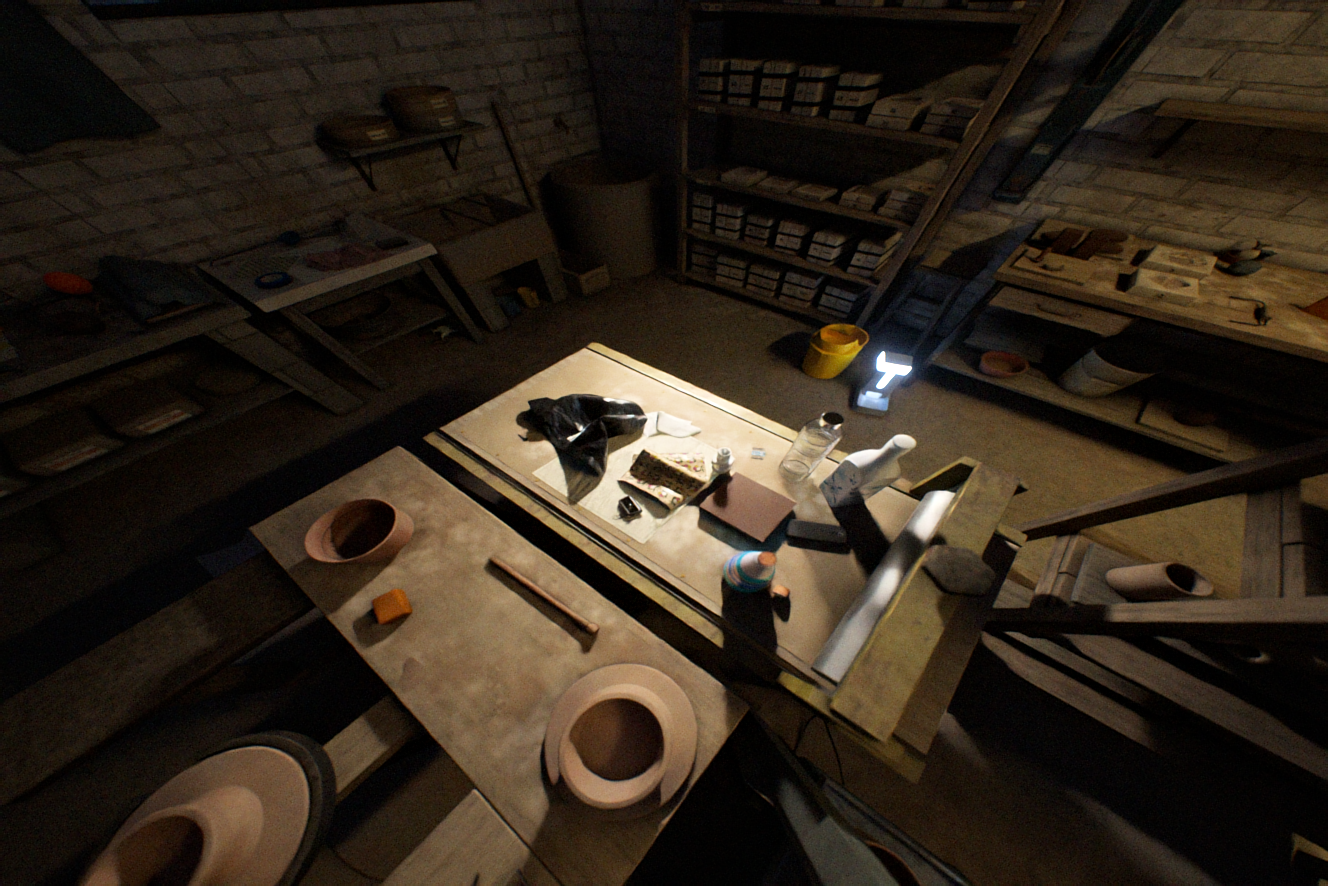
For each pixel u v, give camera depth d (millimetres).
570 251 3135
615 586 1500
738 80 1753
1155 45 1270
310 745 586
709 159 2398
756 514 831
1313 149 1259
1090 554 883
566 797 591
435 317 2201
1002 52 1436
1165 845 1056
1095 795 1120
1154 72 1309
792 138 2060
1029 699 1265
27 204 1357
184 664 796
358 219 1820
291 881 491
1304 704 703
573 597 788
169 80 1399
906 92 1681
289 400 2147
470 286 2201
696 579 774
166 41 1347
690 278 2952
